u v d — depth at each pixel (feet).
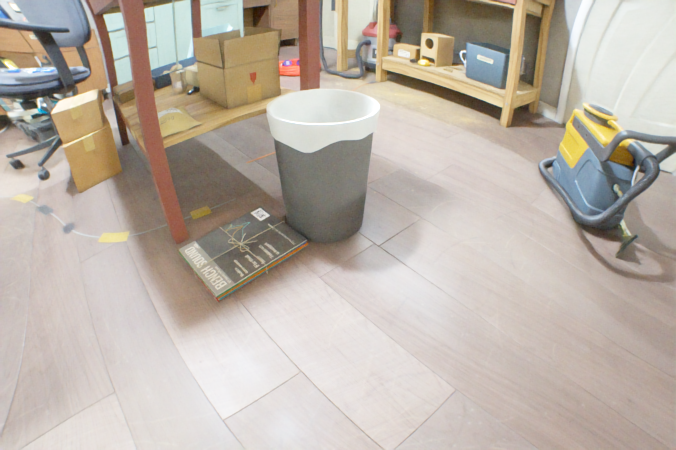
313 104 3.053
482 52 5.301
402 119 5.502
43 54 6.102
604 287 2.574
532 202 3.682
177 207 2.876
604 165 2.791
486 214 3.476
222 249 2.882
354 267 2.876
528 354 2.135
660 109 4.490
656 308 2.326
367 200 3.639
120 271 2.735
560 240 3.141
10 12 5.723
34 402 1.690
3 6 5.663
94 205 3.579
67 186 3.999
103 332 2.184
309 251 3.021
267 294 2.630
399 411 1.884
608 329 2.192
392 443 1.708
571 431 1.601
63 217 3.380
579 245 3.072
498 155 4.608
